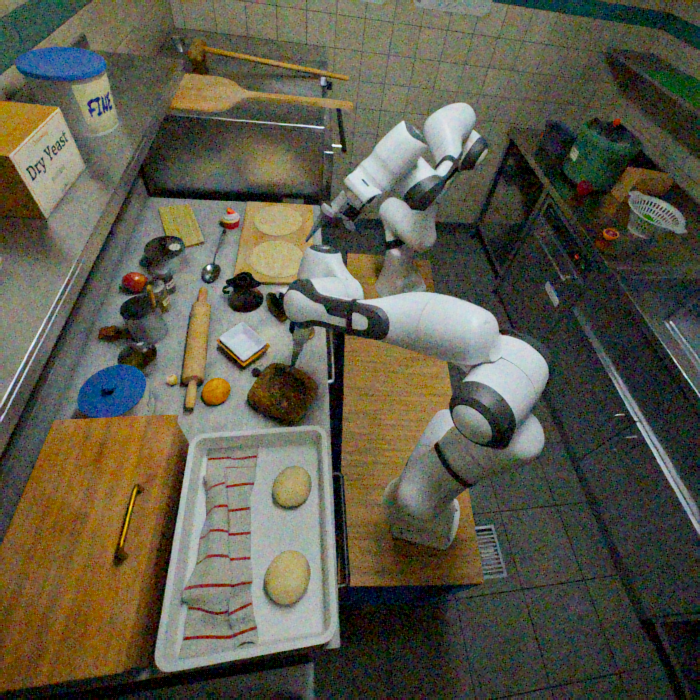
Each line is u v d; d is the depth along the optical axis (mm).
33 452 893
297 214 1594
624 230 1925
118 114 947
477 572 1044
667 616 1462
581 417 1881
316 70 1755
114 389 925
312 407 1091
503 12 2086
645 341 1557
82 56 837
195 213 1539
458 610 1584
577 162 2073
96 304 1166
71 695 1085
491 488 1917
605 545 1825
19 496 849
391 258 1498
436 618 1555
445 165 973
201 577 774
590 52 2292
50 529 696
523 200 3055
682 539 1382
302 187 1647
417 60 2210
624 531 1630
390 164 819
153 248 1283
